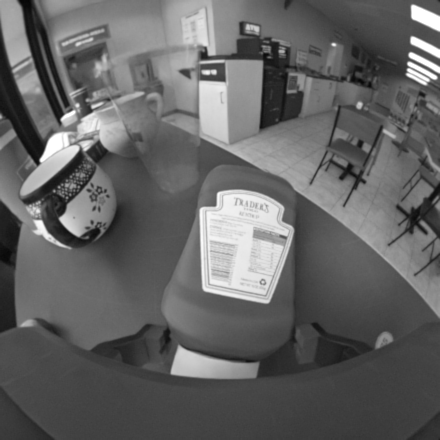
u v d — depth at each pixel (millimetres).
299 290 126
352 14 1089
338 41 2425
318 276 131
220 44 1540
